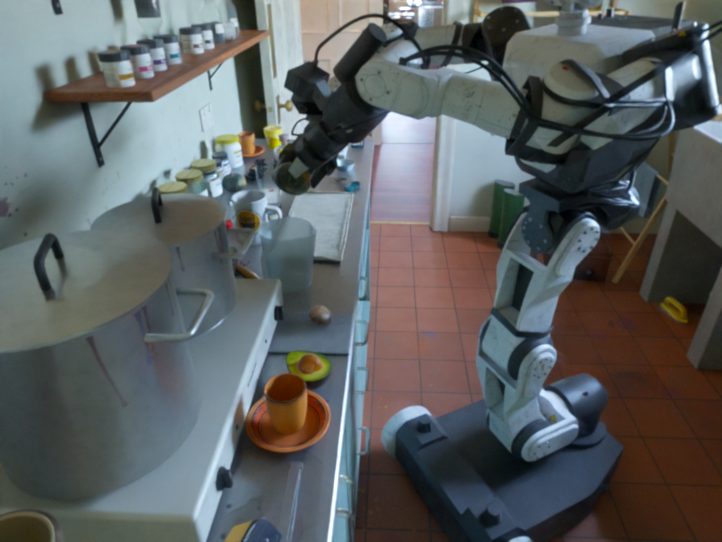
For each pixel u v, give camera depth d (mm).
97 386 524
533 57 997
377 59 739
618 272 2768
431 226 3421
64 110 1037
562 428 1521
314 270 1194
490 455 1625
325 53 4510
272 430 774
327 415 783
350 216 1448
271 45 2113
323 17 4374
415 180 4169
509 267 1291
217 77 1947
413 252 3127
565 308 2604
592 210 1191
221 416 711
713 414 1985
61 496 578
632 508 1647
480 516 1400
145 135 1382
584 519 1617
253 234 867
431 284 2813
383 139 5143
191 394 660
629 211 1243
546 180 1125
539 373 1311
